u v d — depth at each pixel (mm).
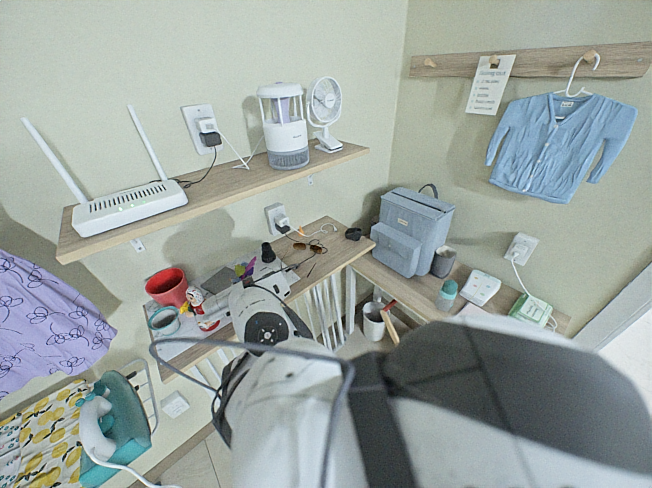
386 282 1110
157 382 933
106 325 525
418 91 1017
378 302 1639
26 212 517
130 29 499
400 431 115
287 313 444
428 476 99
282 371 174
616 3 580
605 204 733
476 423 97
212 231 809
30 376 497
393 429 112
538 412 88
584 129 670
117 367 801
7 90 437
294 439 125
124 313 740
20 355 459
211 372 1103
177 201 506
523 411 90
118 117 544
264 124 612
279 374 171
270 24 656
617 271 775
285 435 127
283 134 598
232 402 255
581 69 652
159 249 724
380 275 1147
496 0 732
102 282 666
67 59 464
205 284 807
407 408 116
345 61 853
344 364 138
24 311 409
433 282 1094
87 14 457
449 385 107
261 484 118
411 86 1030
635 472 79
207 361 999
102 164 561
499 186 887
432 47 911
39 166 500
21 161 482
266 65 694
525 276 995
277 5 648
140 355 836
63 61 462
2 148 461
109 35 485
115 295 701
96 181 567
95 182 567
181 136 637
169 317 688
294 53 730
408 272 1087
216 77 630
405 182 1256
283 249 951
